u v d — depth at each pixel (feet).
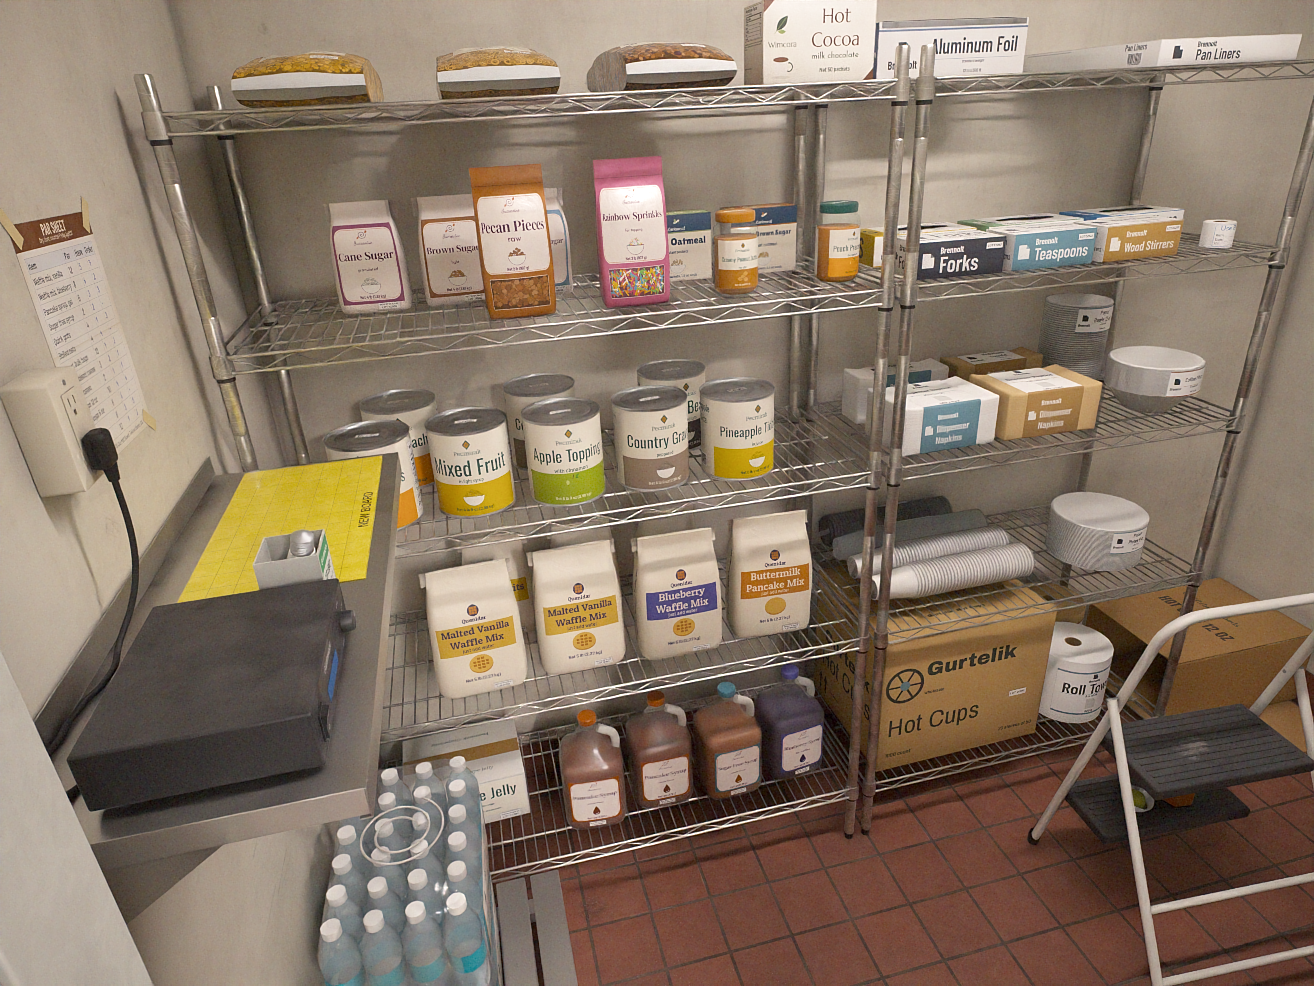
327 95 4.220
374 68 5.386
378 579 3.409
